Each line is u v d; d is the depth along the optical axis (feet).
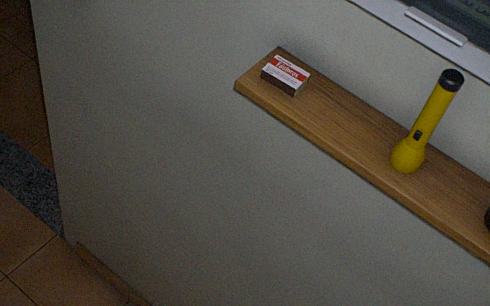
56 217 6.691
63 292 6.203
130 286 6.046
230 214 4.028
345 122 2.626
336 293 3.766
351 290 3.644
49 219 6.666
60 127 4.938
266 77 2.689
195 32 3.191
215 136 3.621
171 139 3.957
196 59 3.316
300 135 3.133
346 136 2.580
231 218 4.050
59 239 6.542
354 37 2.559
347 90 2.742
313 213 3.444
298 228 3.623
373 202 3.073
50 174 7.004
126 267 5.813
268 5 2.761
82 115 4.567
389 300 3.461
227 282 4.633
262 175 3.546
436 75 2.412
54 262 6.380
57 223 6.650
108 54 3.850
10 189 6.819
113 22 3.613
